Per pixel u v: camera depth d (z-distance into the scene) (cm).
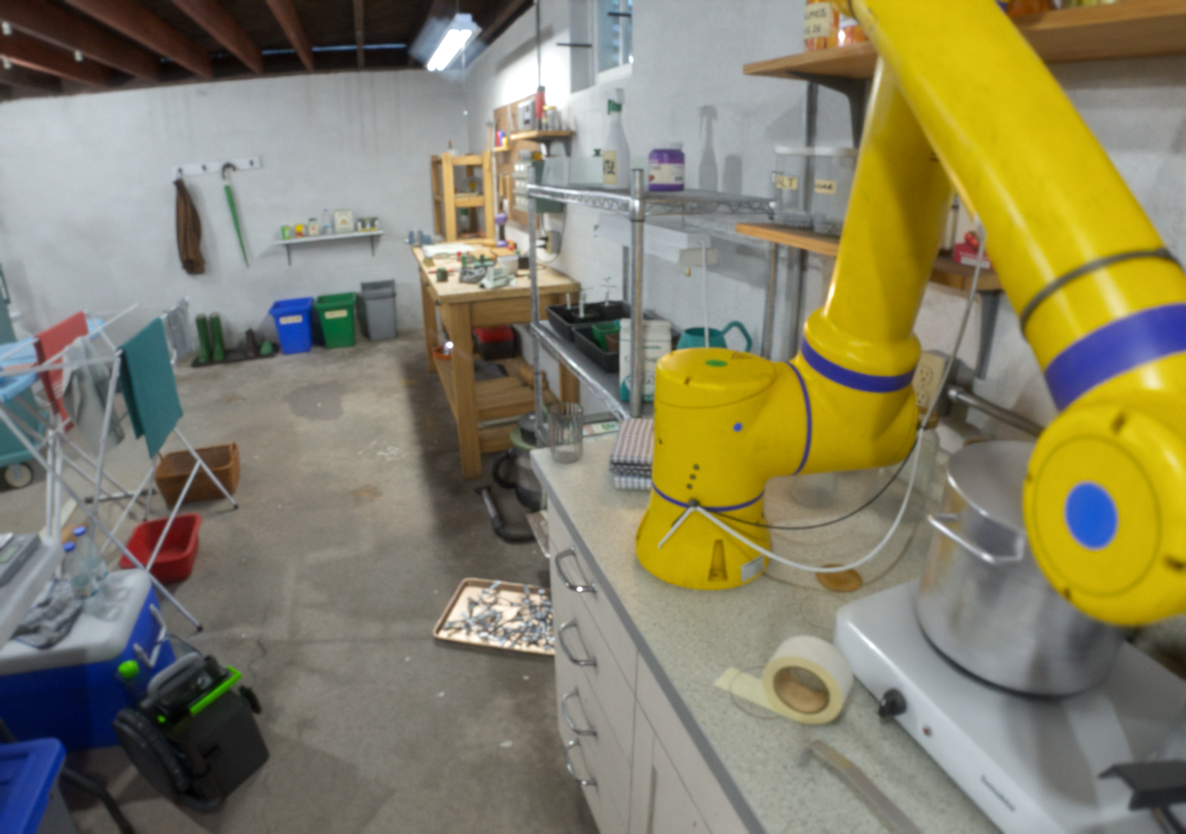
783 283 142.5
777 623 77.9
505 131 376.3
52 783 104.4
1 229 425.6
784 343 145.8
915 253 66.9
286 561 241.5
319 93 473.6
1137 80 62.3
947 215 65.5
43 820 102.7
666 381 80.1
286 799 143.7
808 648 61.4
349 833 136.3
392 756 158.6
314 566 239.0
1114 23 49.1
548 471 117.7
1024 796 45.3
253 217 491.9
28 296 449.9
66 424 201.2
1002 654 53.5
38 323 459.6
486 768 156.1
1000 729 51.5
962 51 34.0
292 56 465.5
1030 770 47.1
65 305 462.9
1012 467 58.6
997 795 47.6
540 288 278.6
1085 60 66.7
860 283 71.5
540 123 270.3
